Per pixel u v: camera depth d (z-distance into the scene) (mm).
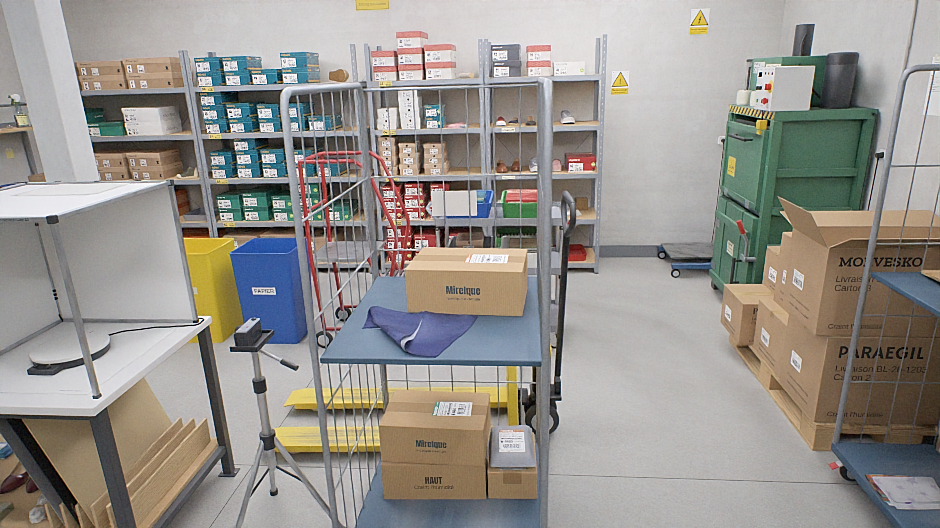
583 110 5337
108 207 2350
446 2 5162
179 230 2347
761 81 3759
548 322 1633
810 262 2676
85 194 2078
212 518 2473
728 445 2839
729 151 4396
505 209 3626
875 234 2271
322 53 5388
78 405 1864
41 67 2340
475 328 1919
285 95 1519
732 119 4419
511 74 4868
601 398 3280
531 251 3845
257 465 2226
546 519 1837
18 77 5206
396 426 2230
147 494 2243
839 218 2906
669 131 5327
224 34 5414
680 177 5443
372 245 2410
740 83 5151
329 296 4944
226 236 5533
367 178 2320
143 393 2580
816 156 3736
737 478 2611
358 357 1746
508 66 4851
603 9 5068
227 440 2700
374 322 1958
